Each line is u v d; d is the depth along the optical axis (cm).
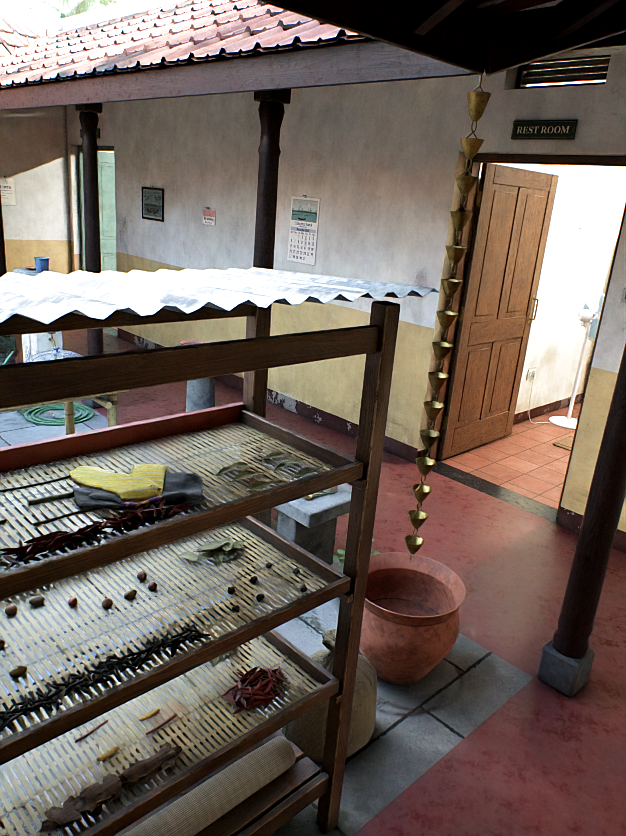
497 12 191.2
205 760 149.2
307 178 507.8
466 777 218.6
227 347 118.8
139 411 536.5
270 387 584.0
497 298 477.0
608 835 202.3
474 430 507.4
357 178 471.7
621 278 351.3
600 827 204.7
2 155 744.0
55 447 151.2
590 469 381.7
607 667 278.0
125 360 105.3
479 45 192.2
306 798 183.4
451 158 413.7
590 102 347.8
